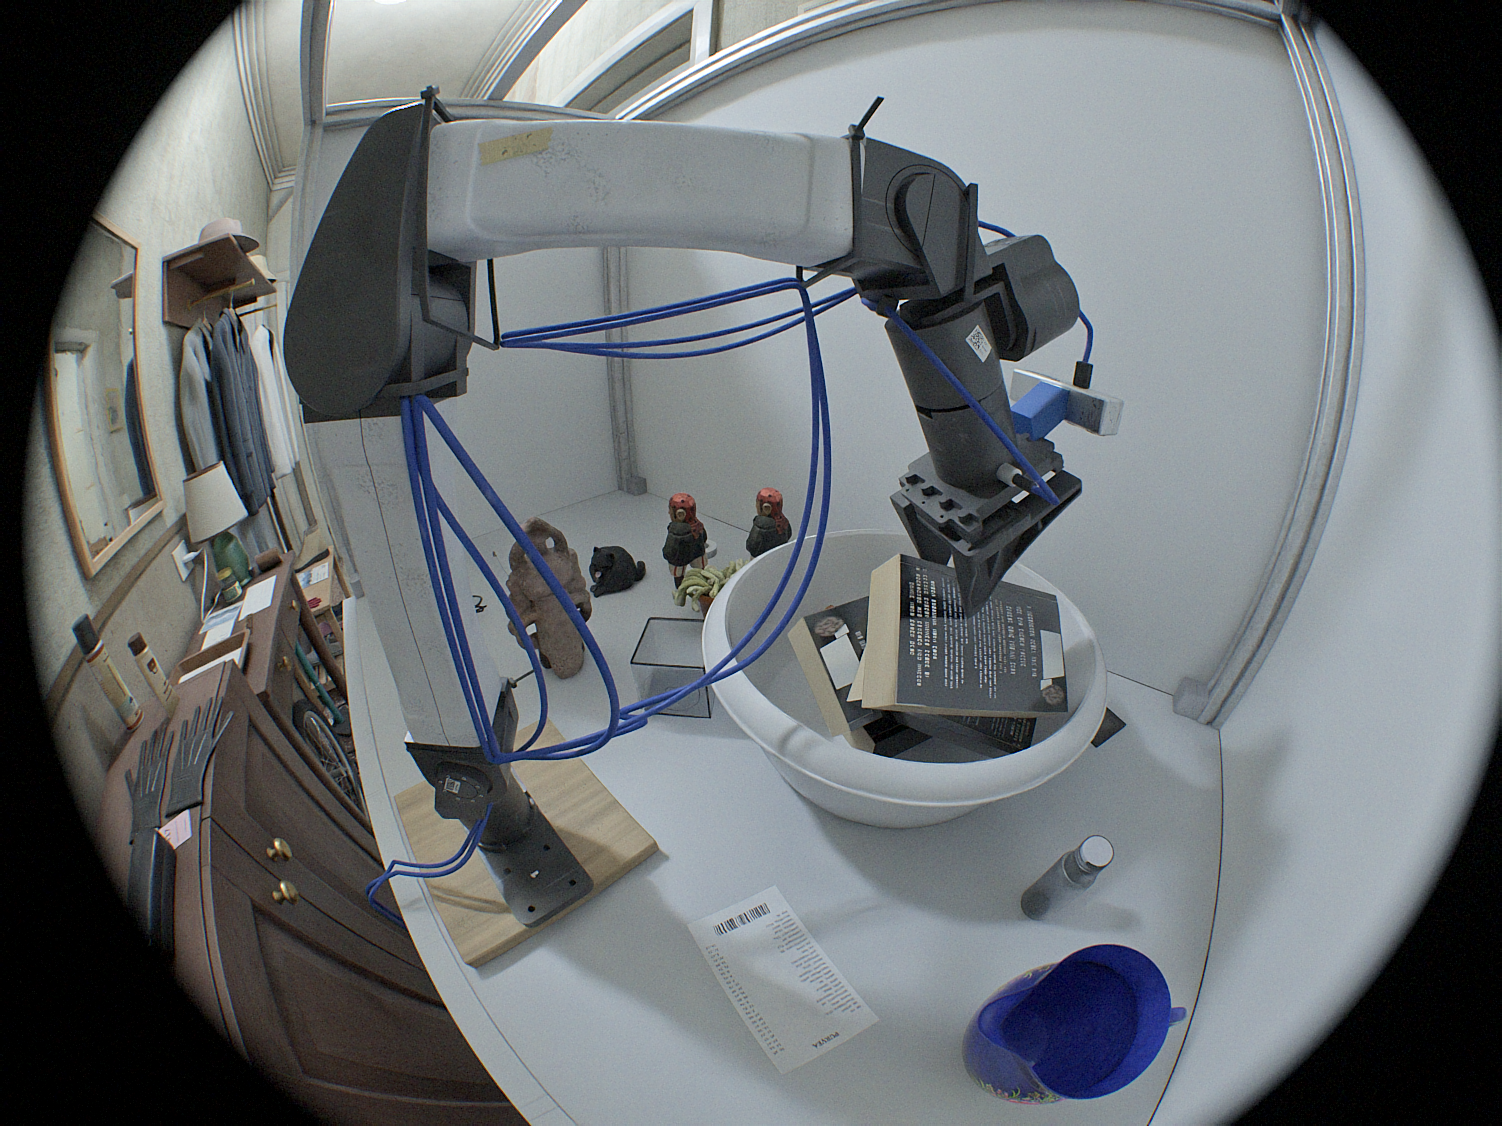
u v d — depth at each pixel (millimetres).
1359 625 140
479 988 160
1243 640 319
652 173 135
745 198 149
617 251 844
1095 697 272
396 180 89
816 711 457
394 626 177
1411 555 86
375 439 135
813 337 229
